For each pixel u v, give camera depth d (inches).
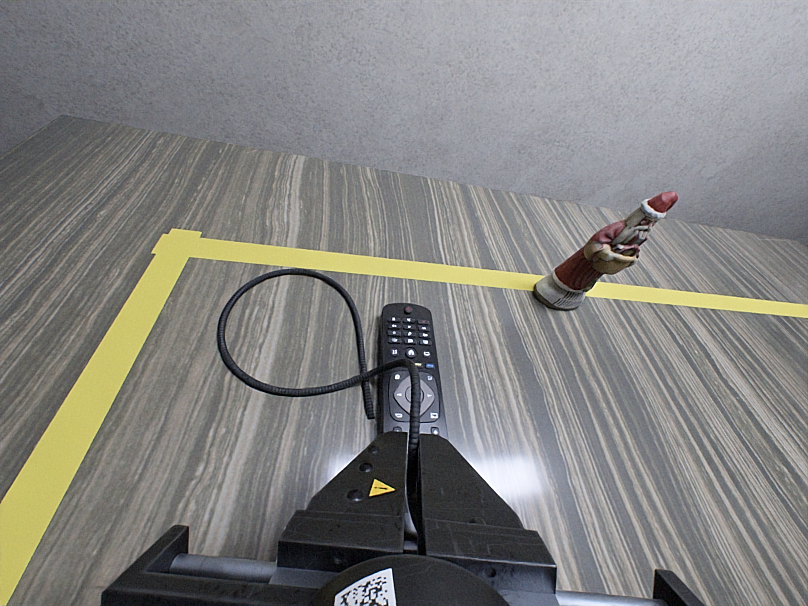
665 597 3.13
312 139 25.11
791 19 21.07
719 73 23.47
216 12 18.56
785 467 11.31
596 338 13.33
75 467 7.11
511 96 23.65
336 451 8.48
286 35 19.68
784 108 26.07
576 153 27.96
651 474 10.03
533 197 20.06
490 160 27.86
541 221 18.41
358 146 25.88
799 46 22.42
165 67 20.53
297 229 13.54
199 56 20.20
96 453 7.36
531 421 10.28
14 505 6.53
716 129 27.13
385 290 12.45
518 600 2.90
